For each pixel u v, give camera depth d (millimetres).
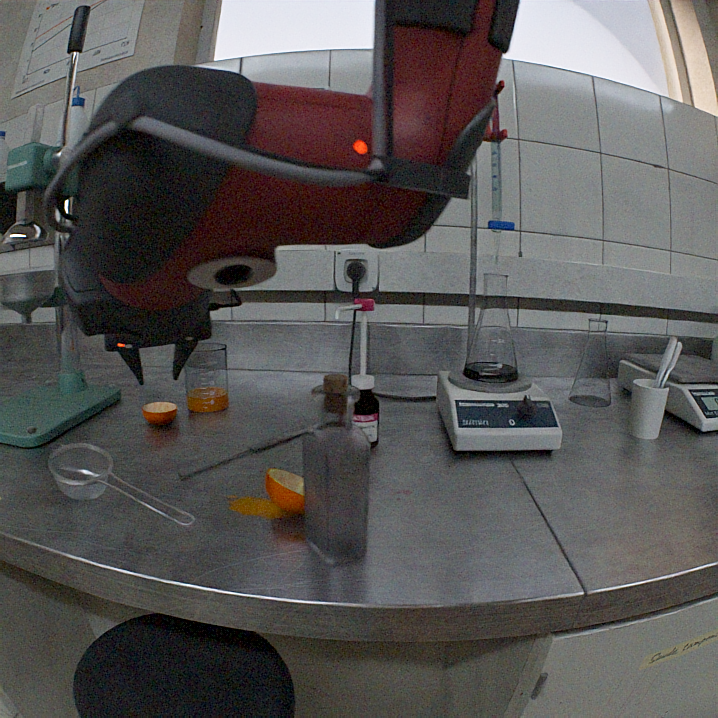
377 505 426
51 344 980
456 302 929
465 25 173
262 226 197
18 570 625
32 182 509
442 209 237
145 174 151
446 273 881
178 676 480
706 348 888
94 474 447
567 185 862
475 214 763
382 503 430
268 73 848
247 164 136
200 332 365
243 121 164
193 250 197
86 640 797
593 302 909
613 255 884
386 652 774
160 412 595
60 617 723
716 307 848
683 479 428
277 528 380
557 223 881
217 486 451
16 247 955
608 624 321
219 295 953
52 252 953
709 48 729
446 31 179
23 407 591
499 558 333
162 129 132
